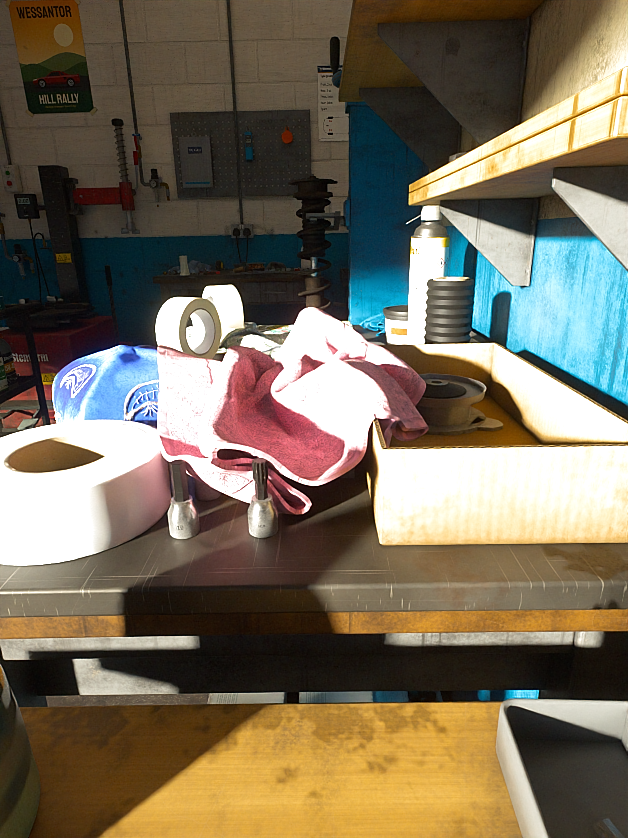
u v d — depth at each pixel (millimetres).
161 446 424
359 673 449
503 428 593
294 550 379
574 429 476
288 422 495
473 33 733
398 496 368
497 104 760
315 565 361
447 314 726
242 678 451
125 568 363
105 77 3377
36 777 259
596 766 272
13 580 353
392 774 273
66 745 293
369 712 309
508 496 367
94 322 3501
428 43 737
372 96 1052
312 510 434
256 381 572
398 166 1402
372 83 1018
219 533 403
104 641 399
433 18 718
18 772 238
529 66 727
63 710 315
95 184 3582
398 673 448
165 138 3486
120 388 529
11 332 3177
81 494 362
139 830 251
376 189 1420
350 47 821
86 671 449
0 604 346
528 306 741
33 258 3736
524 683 451
